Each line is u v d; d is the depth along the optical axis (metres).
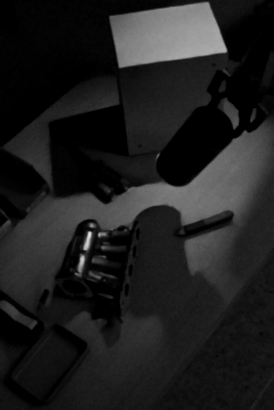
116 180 1.488
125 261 1.309
